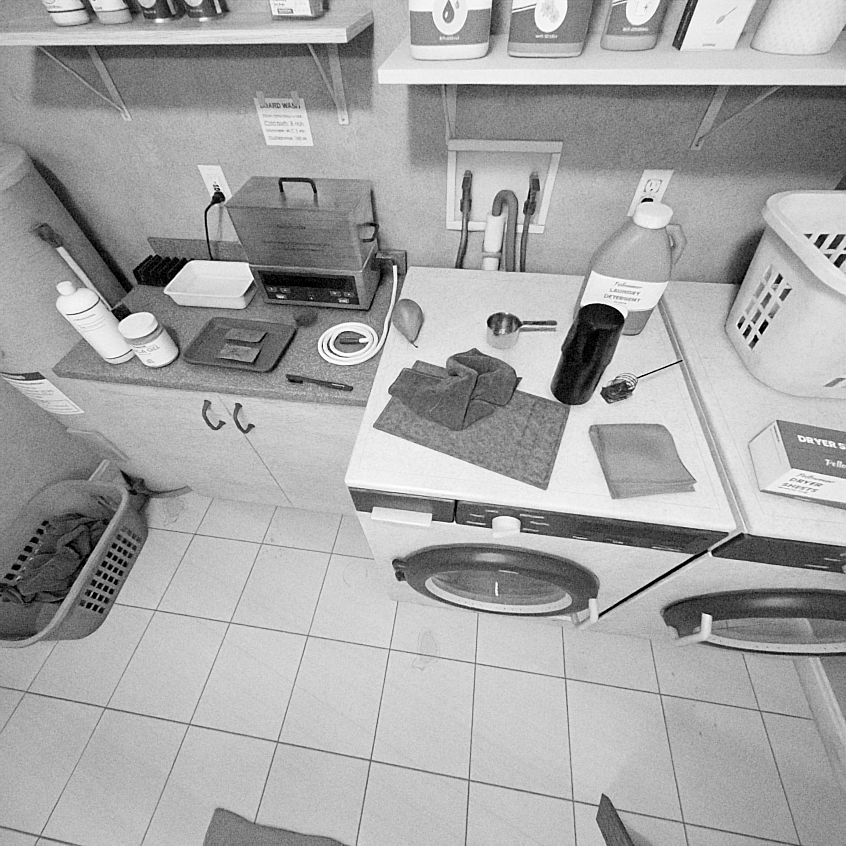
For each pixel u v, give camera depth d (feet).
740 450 2.429
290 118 3.256
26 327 3.571
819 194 2.595
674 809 3.741
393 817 3.758
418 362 2.967
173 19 2.587
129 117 3.413
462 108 3.039
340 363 3.338
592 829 3.672
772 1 2.084
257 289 4.049
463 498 2.319
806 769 3.885
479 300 3.437
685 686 4.323
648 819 3.703
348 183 3.324
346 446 3.875
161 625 4.844
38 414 5.008
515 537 2.691
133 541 5.232
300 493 4.964
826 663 4.091
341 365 3.361
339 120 3.204
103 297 3.920
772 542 2.182
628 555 2.654
